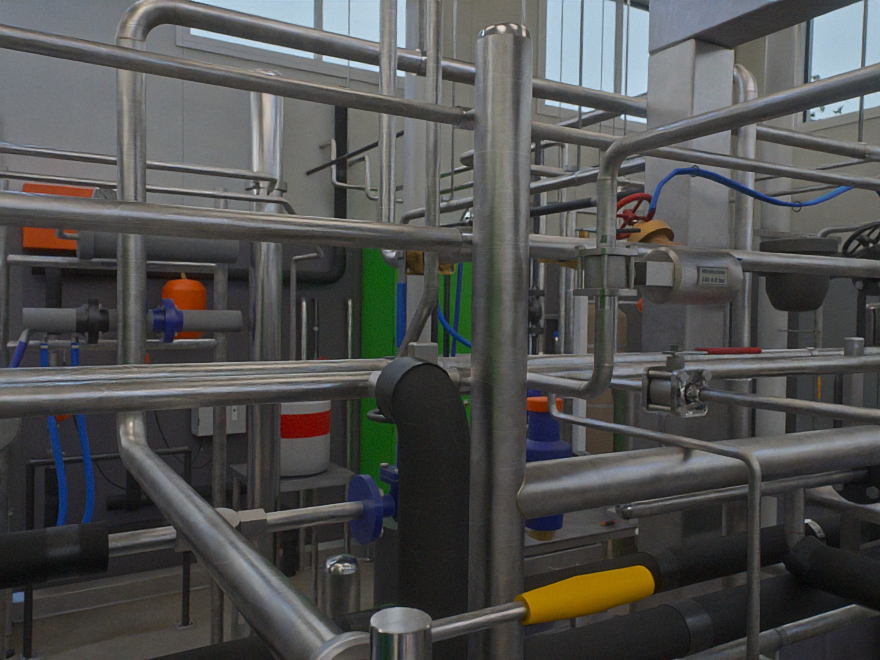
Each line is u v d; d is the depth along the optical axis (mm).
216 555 632
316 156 5299
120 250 1125
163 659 868
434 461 656
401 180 5649
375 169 5536
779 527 1439
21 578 929
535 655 898
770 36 4412
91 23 4556
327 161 5342
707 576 1301
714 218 1479
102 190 2532
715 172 1477
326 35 1274
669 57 1485
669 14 1486
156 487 869
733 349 807
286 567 5119
